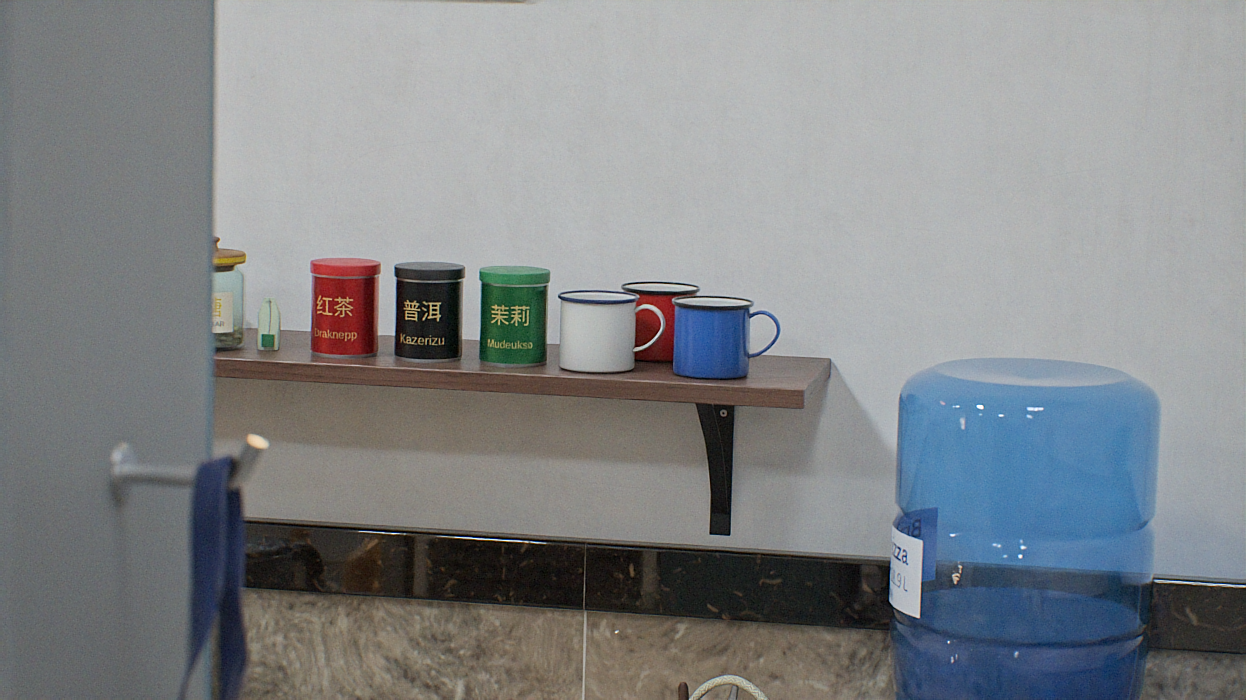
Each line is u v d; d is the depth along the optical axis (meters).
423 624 3.667
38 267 1.568
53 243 1.587
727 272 3.569
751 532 3.604
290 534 3.671
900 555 3.250
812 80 3.523
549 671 3.648
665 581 3.598
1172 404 3.499
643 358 3.487
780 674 3.599
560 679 3.646
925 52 3.497
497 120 3.594
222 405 3.697
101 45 1.641
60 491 1.615
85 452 1.649
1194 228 3.470
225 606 1.723
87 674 1.670
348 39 3.612
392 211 3.630
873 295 3.543
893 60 3.504
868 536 3.580
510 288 3.408
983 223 3.510
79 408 1.637
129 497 1.713
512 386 3.383
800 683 3.596
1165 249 3.478
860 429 3.566
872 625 3.562
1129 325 3.496
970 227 3.513
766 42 3.527
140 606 1.749
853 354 3.556
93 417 1.658
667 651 3.619
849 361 3.558
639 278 3.588
